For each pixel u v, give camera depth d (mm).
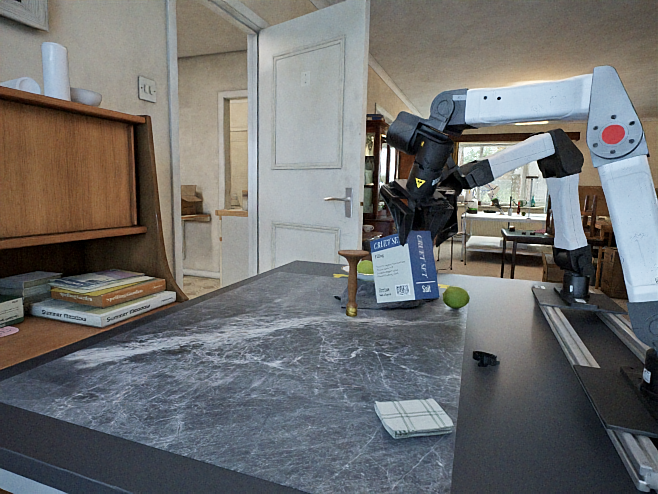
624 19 3358
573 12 3250
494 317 1072
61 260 1343
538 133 1072
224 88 4476
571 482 464
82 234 1096
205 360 763
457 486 453
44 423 554
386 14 3367
